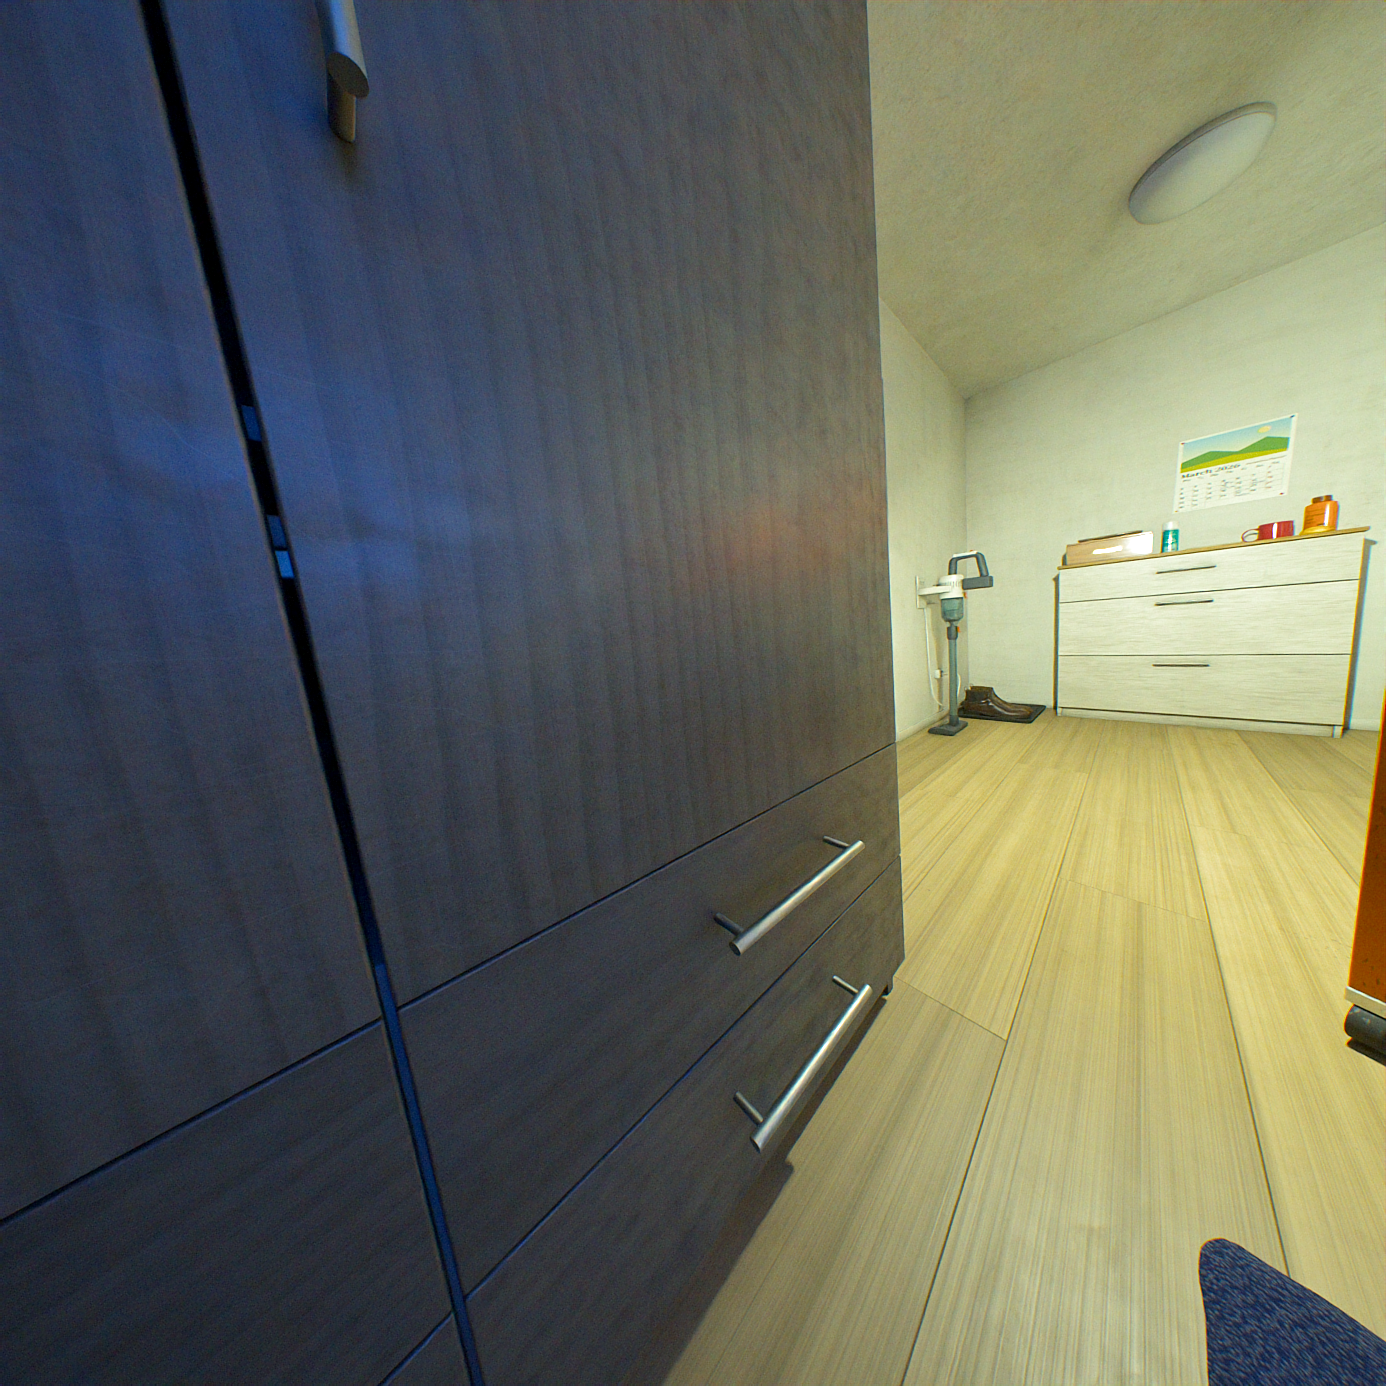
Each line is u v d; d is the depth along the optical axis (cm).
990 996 56.8
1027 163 116.1
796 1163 40.3
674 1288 28.5
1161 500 188.9
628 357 23.8
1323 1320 29.4
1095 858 87.2
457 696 18.3
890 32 88.8
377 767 16.5
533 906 21.0
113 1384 12.5
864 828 46.8
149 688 12.6
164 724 12.8
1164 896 74.4
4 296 10.8
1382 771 44.0
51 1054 11.6
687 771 27.9
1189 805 107.9
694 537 27.7
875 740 48.1
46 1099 11.6
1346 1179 36.8
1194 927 66.8
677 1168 28.4
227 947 13.9
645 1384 28.8
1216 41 93.4
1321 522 154.5
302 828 15.0
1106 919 69.7
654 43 24.4
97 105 11.7
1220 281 162.7
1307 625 152.5
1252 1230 34.1
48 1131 11.6
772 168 32.2
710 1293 32.6
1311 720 155.3
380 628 16.4
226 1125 14.0
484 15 18.3
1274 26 91.5
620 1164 25.1
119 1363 12.6
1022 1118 42.7
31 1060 11.4
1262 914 68.6
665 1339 30.6
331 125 14.9
